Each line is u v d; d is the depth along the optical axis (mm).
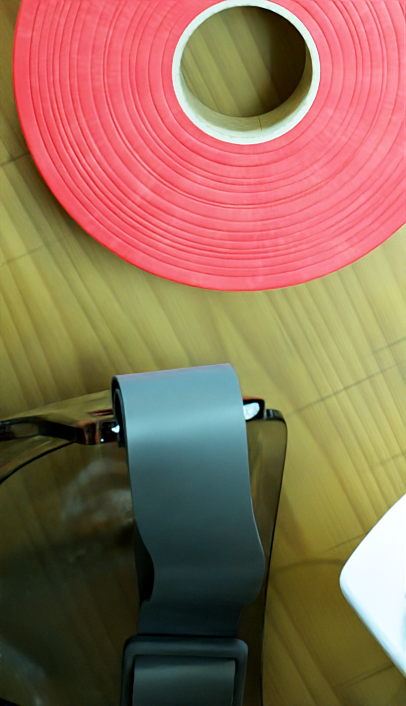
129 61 436
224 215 449
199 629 430
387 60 446
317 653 515
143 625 427
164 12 434
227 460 357
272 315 486
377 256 487
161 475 353
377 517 507
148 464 350
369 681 520
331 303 488
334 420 497
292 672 515
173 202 446
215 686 426
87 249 473
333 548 507
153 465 351
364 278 488
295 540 505
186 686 425
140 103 439
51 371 480
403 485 505
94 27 432
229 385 358
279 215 452
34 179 466
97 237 445
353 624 514
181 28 435
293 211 452
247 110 471
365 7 441
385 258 487
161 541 370
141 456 349
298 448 498
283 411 494
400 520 399
